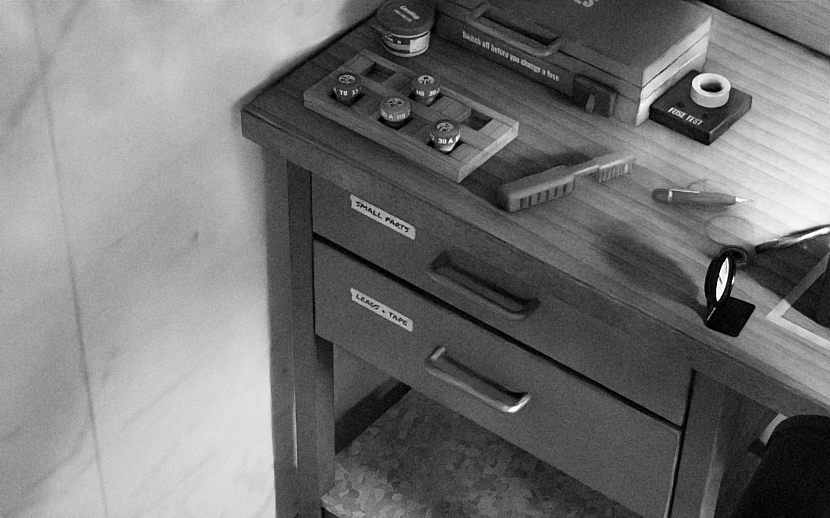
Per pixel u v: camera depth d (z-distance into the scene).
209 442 2.640
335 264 2.421
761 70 2.369
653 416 2.225
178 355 2.474
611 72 2.256
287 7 2.305
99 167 2.160
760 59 2.385
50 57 2.007
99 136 2.134
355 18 2.434
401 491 2.800
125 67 2.114
